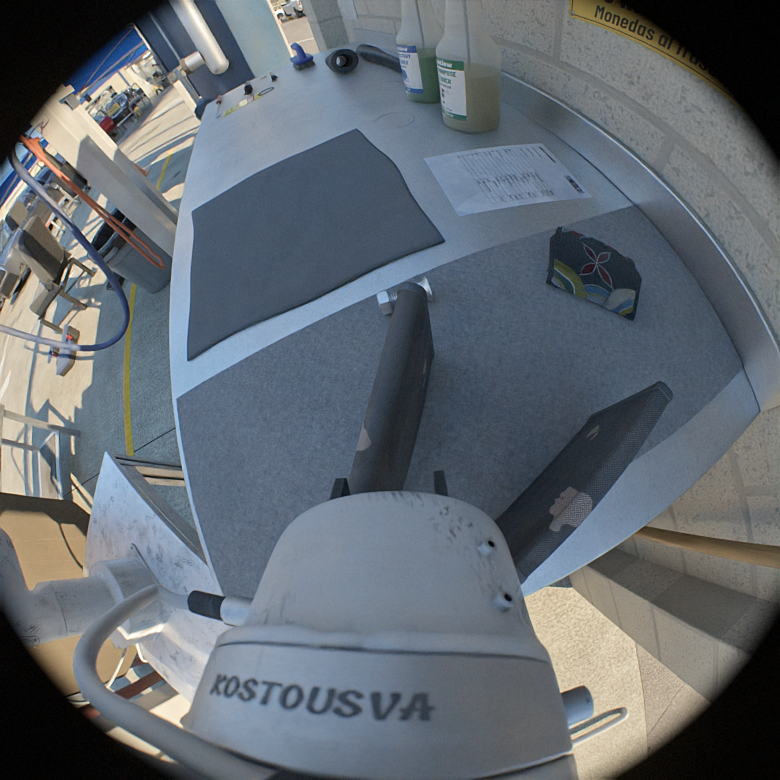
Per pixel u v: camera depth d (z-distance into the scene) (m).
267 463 0.252
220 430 0.269
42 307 1.575
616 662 0.708
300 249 0.313
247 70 1.191
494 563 0.065
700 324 0.212
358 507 0.080
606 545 0.188
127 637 0.226
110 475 0.384
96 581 0.235
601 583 0.593
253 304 0.303
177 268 0.360
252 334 0.296
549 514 0.126
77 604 0.178
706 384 0.197
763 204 0.097
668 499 0.185
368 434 0.142
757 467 0.189
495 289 0.259
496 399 0.234
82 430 1.536
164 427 1.364
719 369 0.196
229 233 0.351
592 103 0.225
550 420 0.222
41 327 2.325
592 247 0.239
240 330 0.301
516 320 0.248
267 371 0.276
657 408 0.118
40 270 1.320
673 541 0.313
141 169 2.538
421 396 0.204
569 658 0.774
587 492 0.117
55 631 0.125
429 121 0.361
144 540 0.340
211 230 0.363
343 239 0.306
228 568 0.231
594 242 0.242
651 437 0.200
